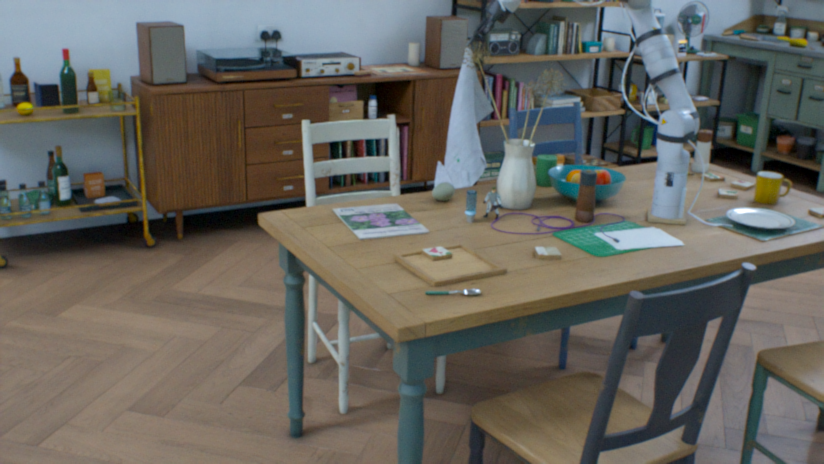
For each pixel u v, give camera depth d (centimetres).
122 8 454.3
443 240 249.4
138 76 463.9
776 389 328.8
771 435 298.3
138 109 426.6
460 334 211.3
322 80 469.4
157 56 434.5
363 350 348.9
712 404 316.8
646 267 234.0
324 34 511.9
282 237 251.5
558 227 262.5
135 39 461.9
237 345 349.7
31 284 401.3
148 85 439.6
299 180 478.4
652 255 242.9
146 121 444.7
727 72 680.6
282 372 329.8
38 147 454.7
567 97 579.6
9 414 296.3
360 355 344.7
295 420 285.3
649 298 172.2
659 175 268.8
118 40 458.0
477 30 278.5
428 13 540.5
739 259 243.5
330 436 289.5
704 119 672.3
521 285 219.5
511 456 281.6
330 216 266.9
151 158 445.8
